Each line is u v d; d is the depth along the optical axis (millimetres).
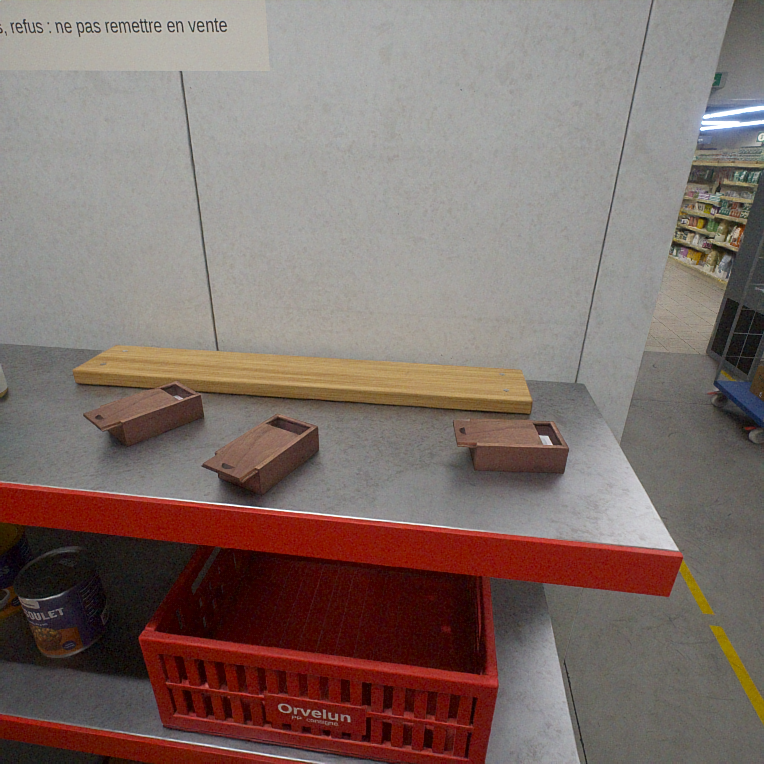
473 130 586
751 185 7179
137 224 686
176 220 677
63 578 697
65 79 620
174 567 868
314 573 847
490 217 623
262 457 457
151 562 878
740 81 4060
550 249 630
